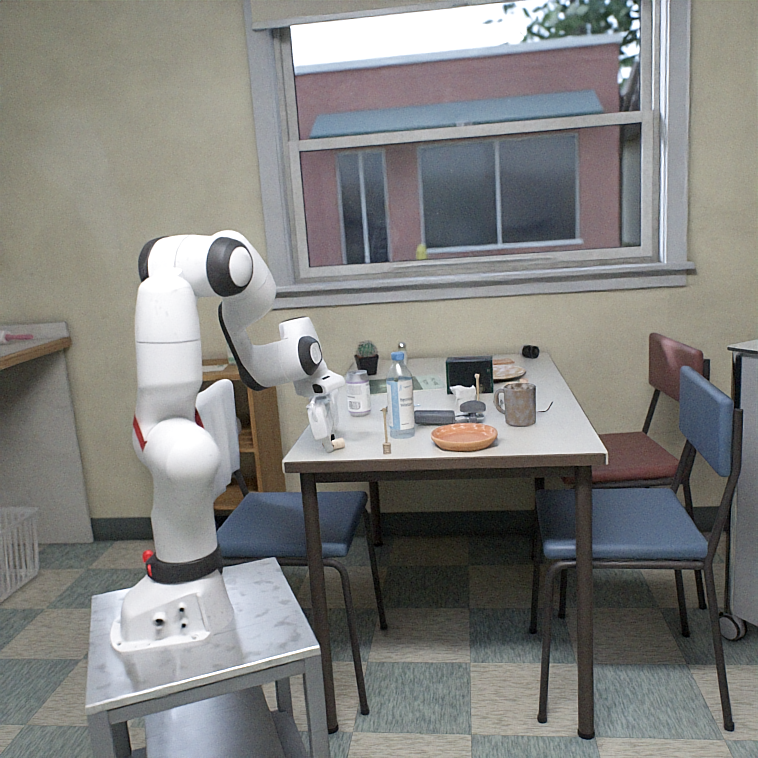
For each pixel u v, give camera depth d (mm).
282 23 2626
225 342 2950
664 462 2300
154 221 2880
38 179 2900
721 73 2530
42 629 2500
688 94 2494
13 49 2804
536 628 2269
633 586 2504
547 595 1811
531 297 2768
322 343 2903
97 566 2951
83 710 2054
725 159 2586
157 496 1254
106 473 3138
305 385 1711
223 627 1334
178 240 1294
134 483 3132
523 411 1838
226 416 2172
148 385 1237
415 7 2562
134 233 2900
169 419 1285
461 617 2388
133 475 3125
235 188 2815
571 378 2814
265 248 2850
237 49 2705
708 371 2208
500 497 2949
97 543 3174
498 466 1647
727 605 2138
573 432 1773
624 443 2507
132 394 3047
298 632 1303
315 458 1717
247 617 1365
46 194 2909
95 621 1390
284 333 1675
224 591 1360
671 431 2811
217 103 2755
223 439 2101
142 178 2850
